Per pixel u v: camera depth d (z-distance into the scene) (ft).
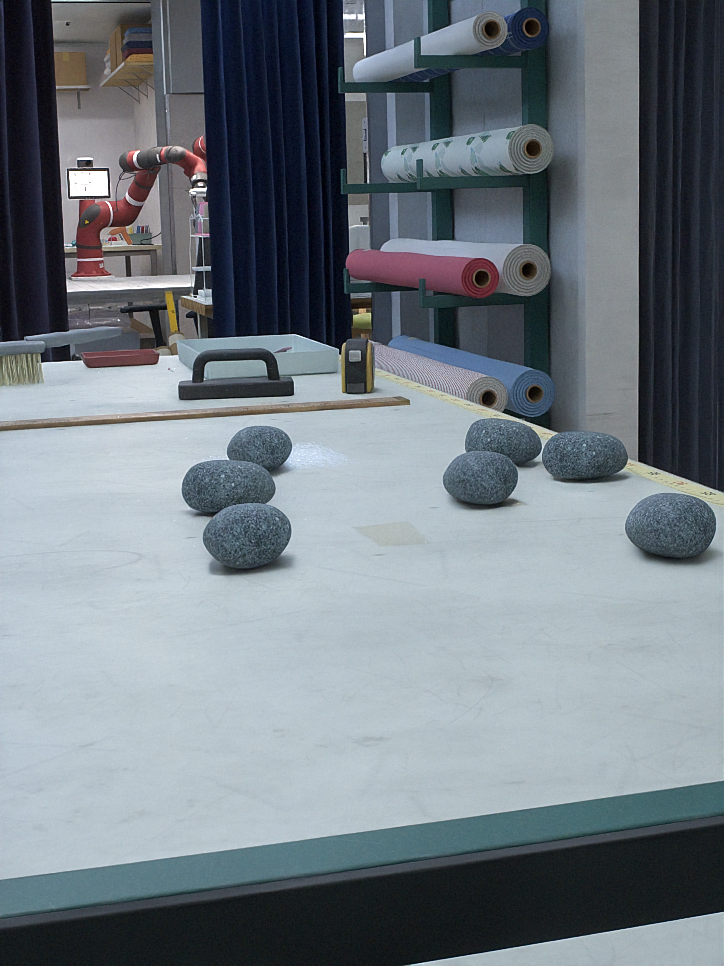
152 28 31.815
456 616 2.854
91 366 7.637
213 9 15.848
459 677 2.485
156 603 3.007
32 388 6.818
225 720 2.305
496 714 2.300
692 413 12.554
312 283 16.694
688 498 3.249
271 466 4.424
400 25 15.312
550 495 4.004
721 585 3.026
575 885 1.193
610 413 12.008
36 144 15.141
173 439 5.168
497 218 13.685
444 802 1.965
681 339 12.569
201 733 2.250
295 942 1.138
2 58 14.891
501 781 2.031
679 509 3.196
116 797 2.010
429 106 15.381
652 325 12.211
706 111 12.231
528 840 1.188
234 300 16.433
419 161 12.096
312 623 2.833
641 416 12.505
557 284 12.418
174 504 4.020
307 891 1.125
